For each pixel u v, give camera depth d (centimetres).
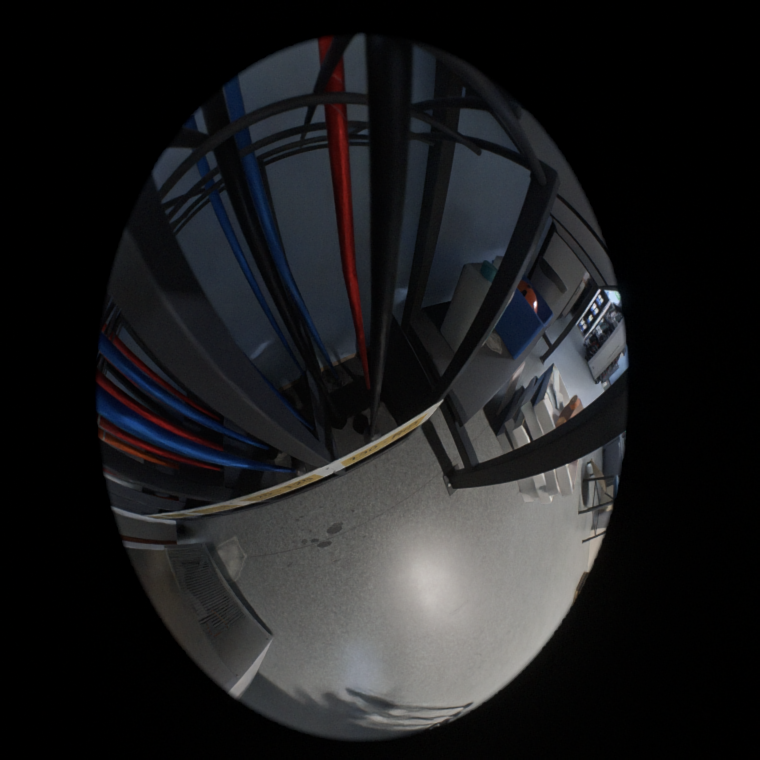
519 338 40.5
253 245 8.2
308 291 37.1
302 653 20.4
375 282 7.9
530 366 69.4
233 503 22.5
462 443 38.5
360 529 43.4
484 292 28.1
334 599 32.7
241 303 29.2
